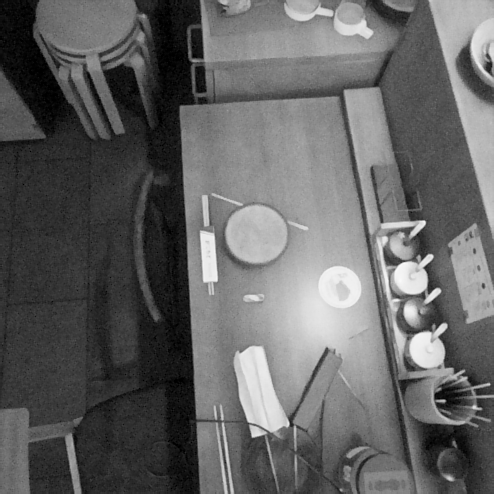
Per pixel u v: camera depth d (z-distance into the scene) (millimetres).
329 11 1168
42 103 1889
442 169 913
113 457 1208
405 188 1095
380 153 1145
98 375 1704
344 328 1036
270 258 1065
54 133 2015
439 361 928
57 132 2017
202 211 1116
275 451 945
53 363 1714
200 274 1068
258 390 966
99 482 1190
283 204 1127
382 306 1029
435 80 914
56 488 1585
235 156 1165
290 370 1005
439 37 889
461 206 853
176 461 1209
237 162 1160
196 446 1221
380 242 1042
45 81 1944
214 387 990
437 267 964
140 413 1243
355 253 1092
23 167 1961
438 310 974
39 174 1953
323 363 933
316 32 1154
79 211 1904
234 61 1128
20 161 1970
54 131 2018
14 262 1831
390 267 1030
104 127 1879
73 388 1688
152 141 2014
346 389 995
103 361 1720
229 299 1051
